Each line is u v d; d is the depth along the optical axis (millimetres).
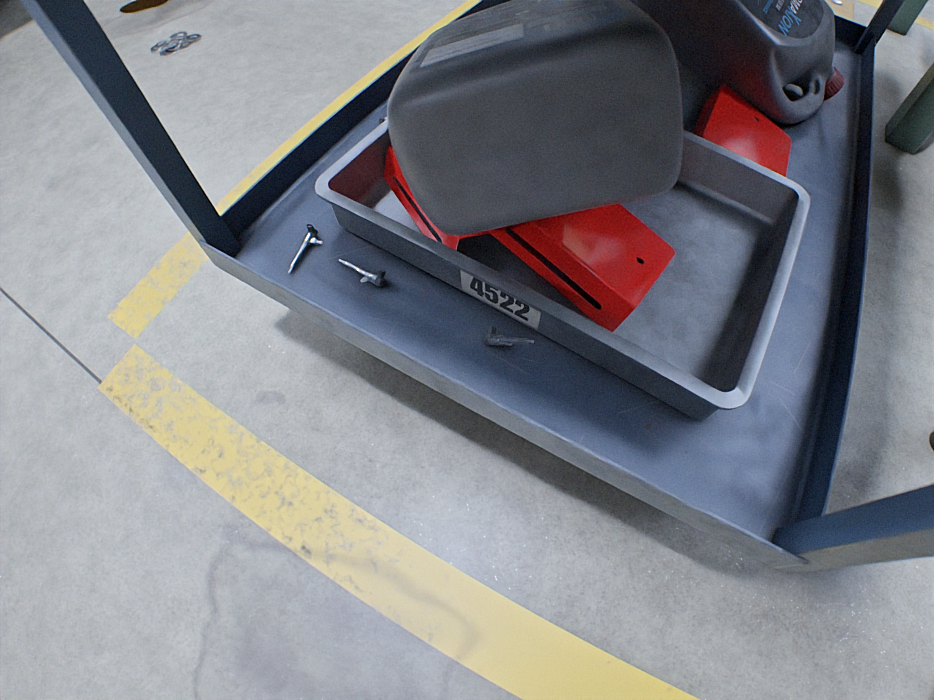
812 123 506
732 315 372
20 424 481
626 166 262
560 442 300
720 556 417
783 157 466
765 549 267
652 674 371
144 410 490
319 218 428
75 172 692
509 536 432
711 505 306
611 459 322
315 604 403
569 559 421
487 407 319
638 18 219
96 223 631
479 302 382
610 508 442
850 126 508
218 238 383
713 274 391
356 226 398
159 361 519
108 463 461
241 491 450
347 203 368
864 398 487
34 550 415
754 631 383
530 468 461
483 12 346
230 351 524
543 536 431
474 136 255
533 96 236
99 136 736
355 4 921
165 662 373
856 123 510
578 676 373
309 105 740
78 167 697
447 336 368
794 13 425
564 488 452
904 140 690
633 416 337
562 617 397
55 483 449
